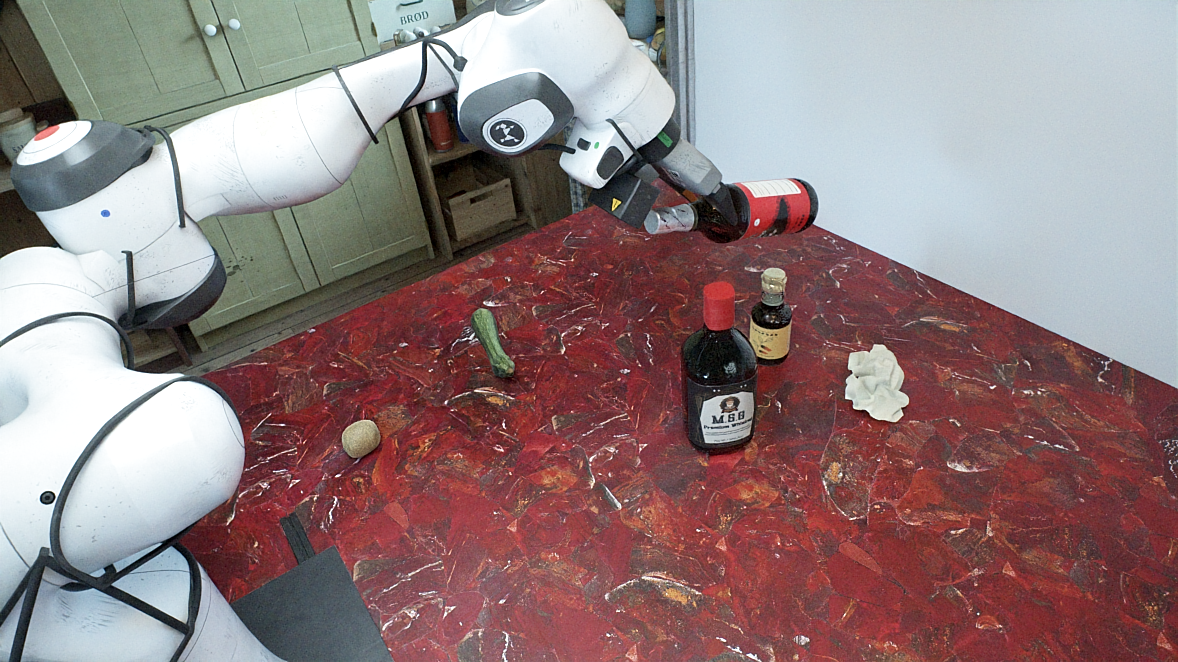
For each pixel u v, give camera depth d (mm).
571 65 615
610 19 617
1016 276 1026
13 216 2576
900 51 1029
